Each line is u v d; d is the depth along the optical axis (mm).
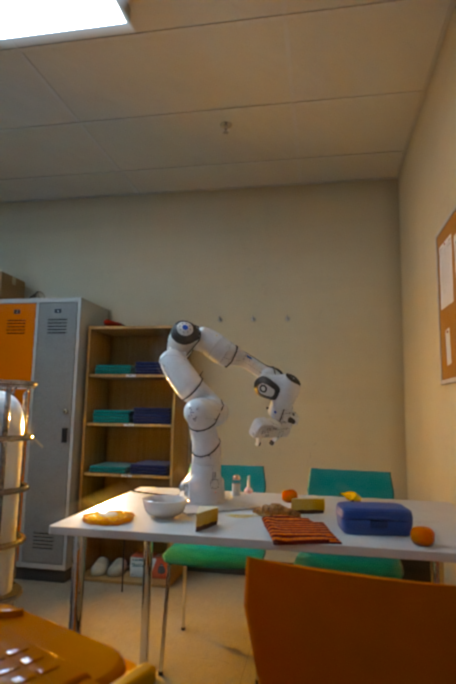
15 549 2173
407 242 3152
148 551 2164
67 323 3343
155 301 3730
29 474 3248
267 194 3684
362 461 3312
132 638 2402
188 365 1981
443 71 2211
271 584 969
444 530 1556
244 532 1482
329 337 3461
